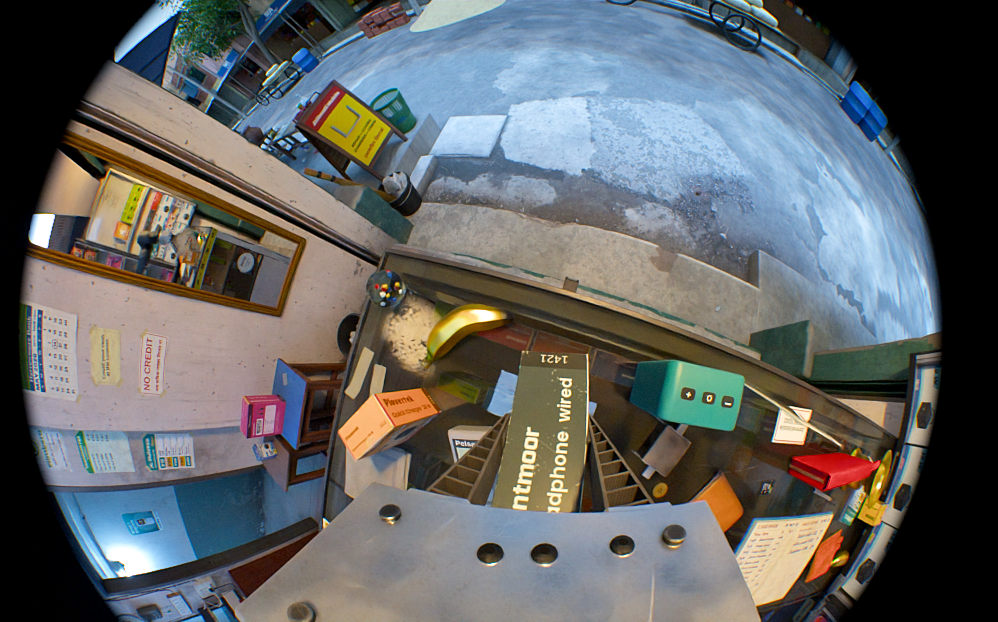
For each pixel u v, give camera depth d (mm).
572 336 315
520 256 1465
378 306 409
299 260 991
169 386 501
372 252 1455
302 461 1663
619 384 290
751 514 186
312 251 1041
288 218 919
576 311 316
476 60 2052
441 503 63
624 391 287
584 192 1527
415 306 387
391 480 361
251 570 813
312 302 1133
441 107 2042
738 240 1151
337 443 409
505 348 338
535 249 1442
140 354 372
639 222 1391
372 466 376
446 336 328
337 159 1563
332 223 1117
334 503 401
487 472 111
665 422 264
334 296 1256
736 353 240
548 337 324
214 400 712
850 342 567
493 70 1945
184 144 327
